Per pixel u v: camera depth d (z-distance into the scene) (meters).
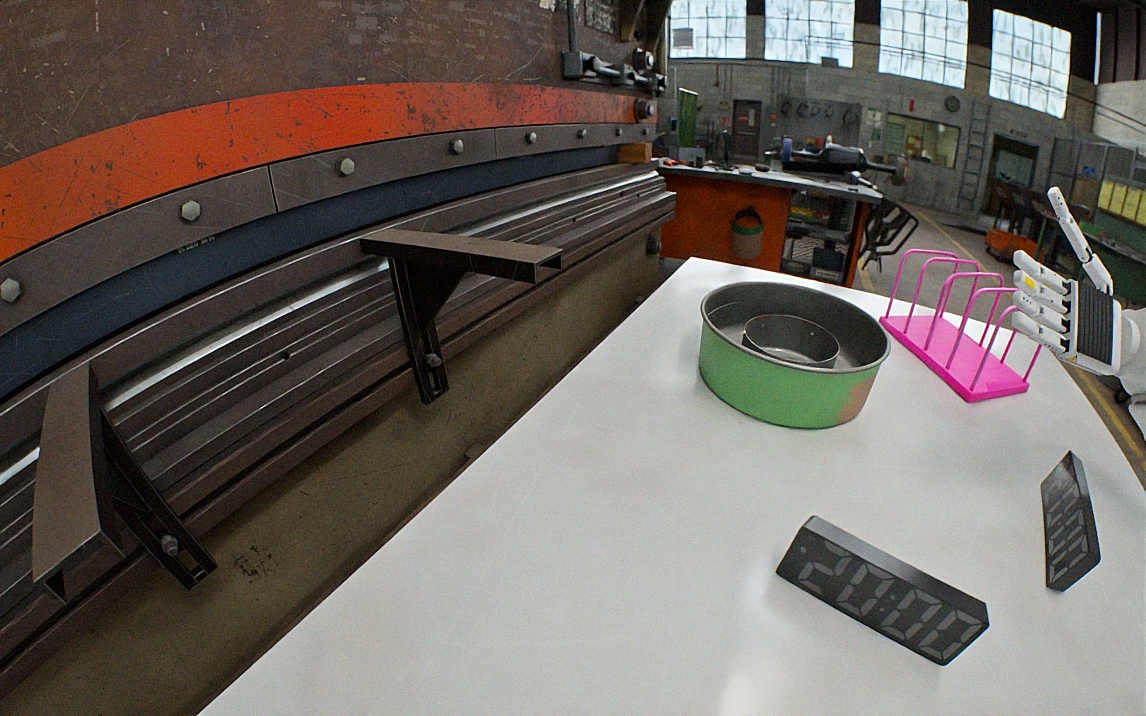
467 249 0.606
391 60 0.683
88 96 0.256
